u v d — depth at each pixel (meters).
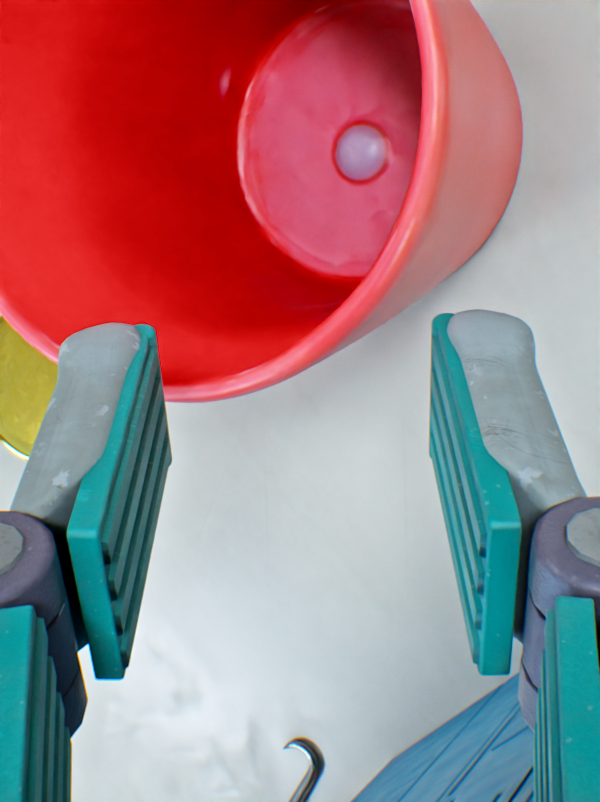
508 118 0.228
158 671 0.321
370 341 0.281
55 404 0.143
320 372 0.289
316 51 0.276
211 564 0.309
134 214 0.257
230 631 0.307
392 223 0.267
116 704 0.329
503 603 0.123
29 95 0.236
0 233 0.225
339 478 0.287
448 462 0.142
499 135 0.216
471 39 0.194
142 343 0.153
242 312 0.246
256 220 0.286
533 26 0.256
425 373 0.274
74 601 0.133
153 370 0.153
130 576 0.134
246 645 0.305
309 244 0.280
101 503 0.124
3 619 0.110
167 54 0.263
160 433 0.158
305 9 0.274
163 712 0.321
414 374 0.275
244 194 0.288
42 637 0.110
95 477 0.128
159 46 0.259
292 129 0.280
